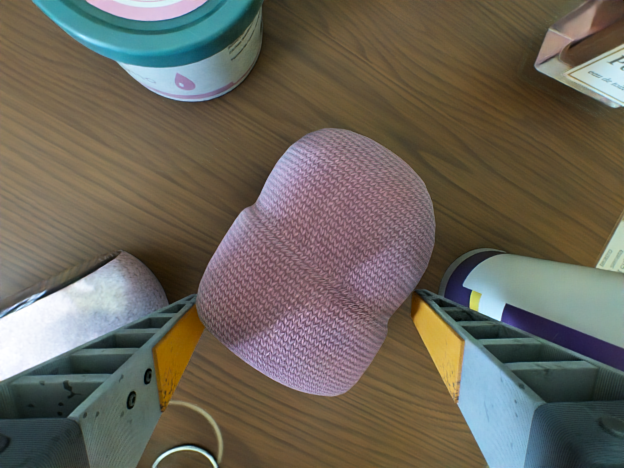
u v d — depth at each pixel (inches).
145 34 3.48
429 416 6.45
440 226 6.25
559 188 6.54
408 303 6.25
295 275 3.73
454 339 3.51
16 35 5.12
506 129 6.31
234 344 3.81
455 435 6.55
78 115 5.30
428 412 6.44
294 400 6.06
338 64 5.81
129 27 3.52
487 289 5.08
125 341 3.57
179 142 5.53
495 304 4.79
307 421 6.12
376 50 5.89
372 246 3.84
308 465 6.17
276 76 5.68
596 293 3.63
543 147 6.44
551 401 2.86
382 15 5.87
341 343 3.92
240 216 4.25
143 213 5.52
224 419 5.91
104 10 3.46
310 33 5.72
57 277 4.56
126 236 5.51
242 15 3.63
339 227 3.77
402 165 4.23
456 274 6.01
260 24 4.96
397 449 6.40
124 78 5.36
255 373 5.94
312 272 3.79
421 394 6.40
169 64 3.76
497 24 6.16
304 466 6.16
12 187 5.24
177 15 3.56
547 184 6.50
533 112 6.37
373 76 5.91
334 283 3.86
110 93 5.35
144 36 3.48
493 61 6.20
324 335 3.83
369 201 3.80
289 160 4.09
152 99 5.44
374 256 3.87
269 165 5.75
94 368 3.14
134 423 2.92
